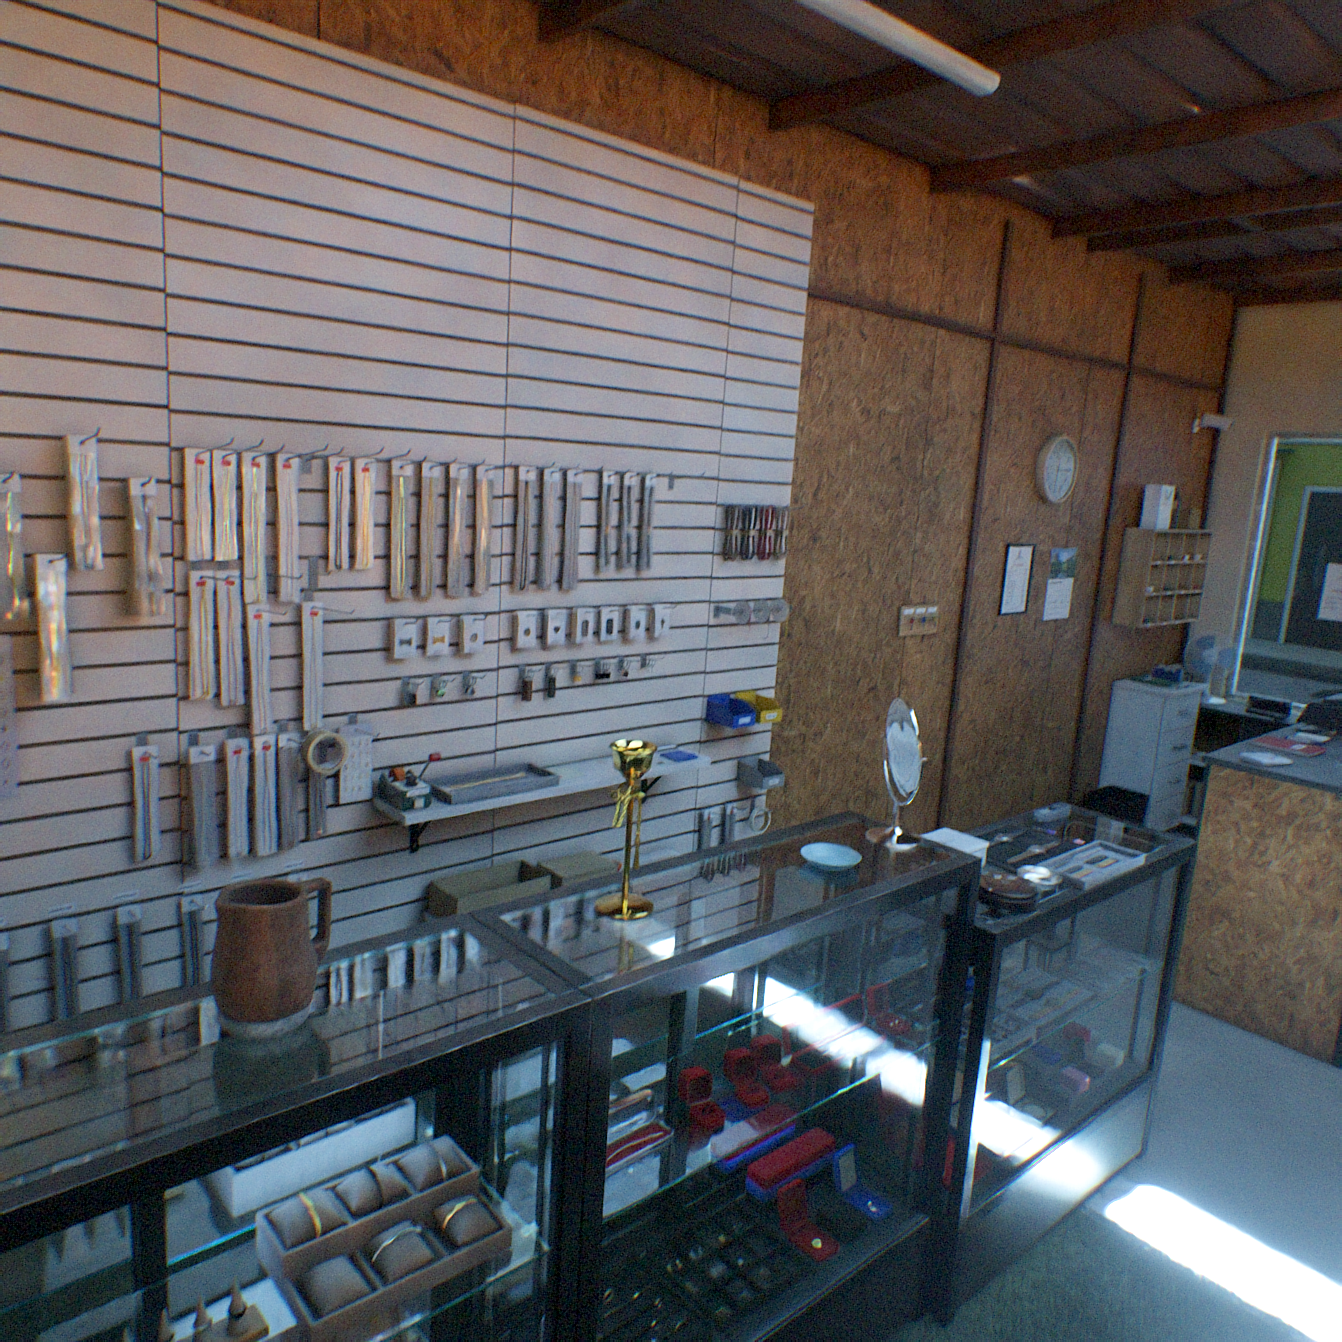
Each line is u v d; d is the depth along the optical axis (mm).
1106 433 5025
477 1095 1755
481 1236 1514
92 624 2200
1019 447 4537
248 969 1292
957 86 3011
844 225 3555
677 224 3031
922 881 1996
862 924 2429
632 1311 1945
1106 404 4974
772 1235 2160
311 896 2650
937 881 2033
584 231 2826
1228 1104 3256
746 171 3221
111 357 2133
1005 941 2161
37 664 2145
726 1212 2229
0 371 2012
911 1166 2436
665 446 3154
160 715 2325
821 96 3084
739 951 1668
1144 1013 3799
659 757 3252
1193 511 5510
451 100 2524
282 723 2513
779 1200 2182
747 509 3406
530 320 2766
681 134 3032
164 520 2268
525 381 2790
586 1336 1592
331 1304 1366
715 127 3110
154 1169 1092
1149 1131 2952
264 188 2268
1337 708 4283
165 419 2221
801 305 3430
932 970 2226
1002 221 4152
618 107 2873
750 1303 1973
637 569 3169
